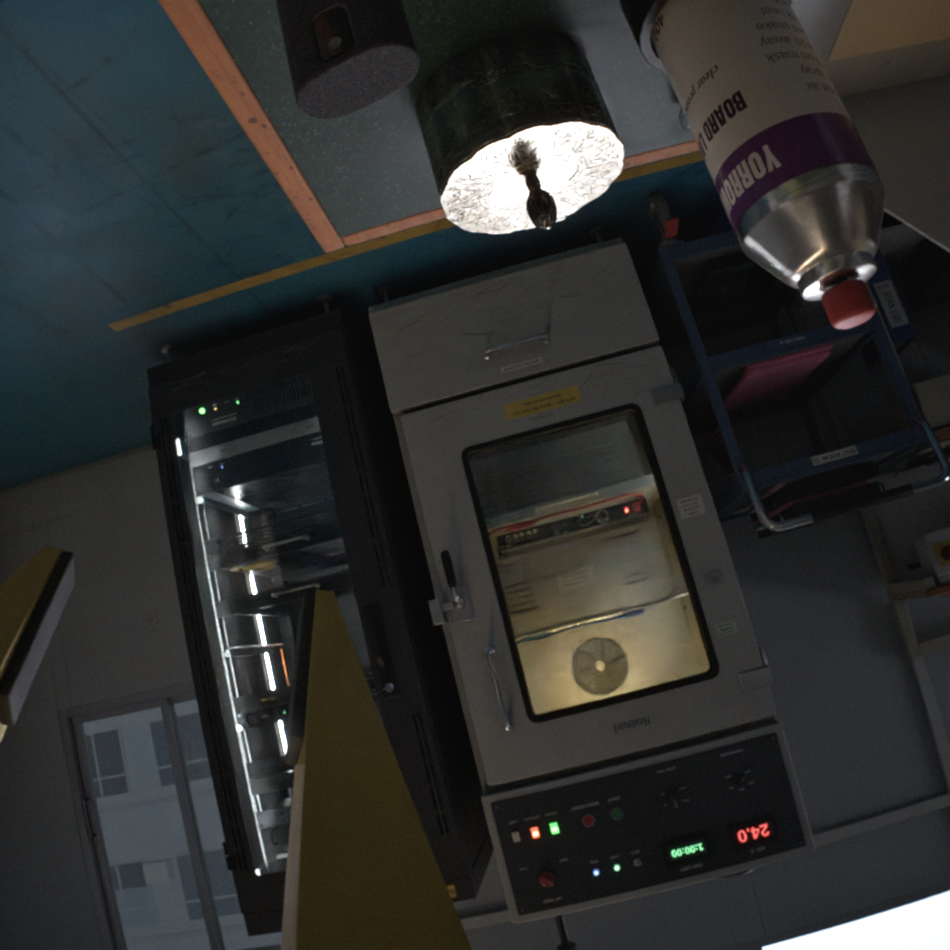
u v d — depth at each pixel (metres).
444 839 1.743
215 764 1.851
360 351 2.257
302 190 0.448
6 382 2.138
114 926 2.593
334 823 0.095
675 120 0.464
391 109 0.398
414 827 0.098
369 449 2.000
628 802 1.730
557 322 2.002
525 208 0.416
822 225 0.287
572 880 1.709
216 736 1.866
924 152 0.444
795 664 2.457
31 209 1.462
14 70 1.119
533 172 0.383
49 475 2.975
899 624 2.379
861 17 0.385
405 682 1.833
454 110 0.369
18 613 0.110
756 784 1.699
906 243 2.254
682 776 1.726
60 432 2.598
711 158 0.322
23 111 1.209
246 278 1.960
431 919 0.086
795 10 0.373
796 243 0.295
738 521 2.581
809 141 0.286
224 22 0.313
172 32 1.149
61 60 1.132
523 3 0.344
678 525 1.851
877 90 0.457
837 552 2.512
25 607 0.111
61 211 1.498
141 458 2.935
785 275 0.310
